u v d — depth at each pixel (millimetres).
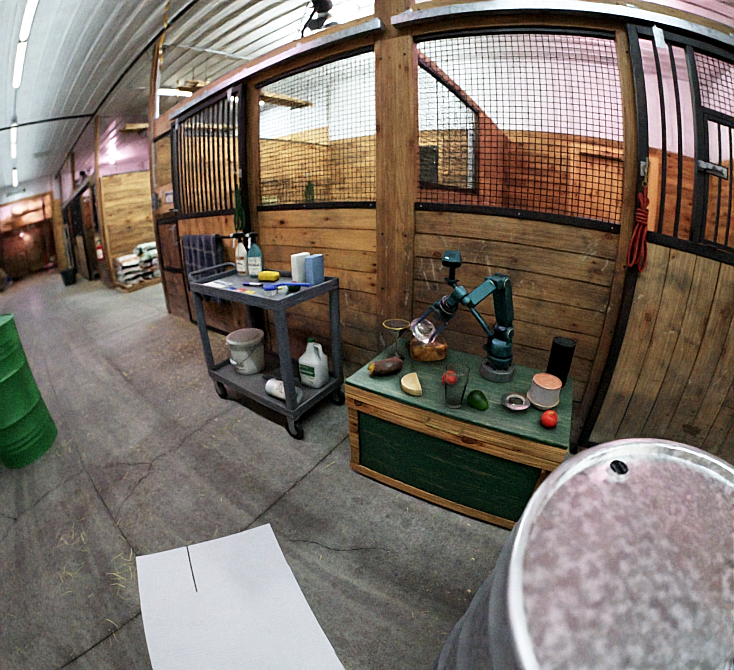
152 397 2109
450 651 538
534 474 1043
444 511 1333
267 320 2735
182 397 2139
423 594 958
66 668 340
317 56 1639
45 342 2976
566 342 1252
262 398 1807
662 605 214
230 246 2573
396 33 1356
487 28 1138
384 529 1256
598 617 241
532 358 1675
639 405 1325
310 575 1037
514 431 1032
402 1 1243
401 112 1549
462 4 1062
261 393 1902
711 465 397
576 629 236
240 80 1942
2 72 1161
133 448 1594
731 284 889
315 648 747
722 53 475
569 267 1418
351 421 1434
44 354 2662
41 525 900
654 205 3359
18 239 9351
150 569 920
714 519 297
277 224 2320
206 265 2619
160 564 957
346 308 2249
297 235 2253
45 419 1456
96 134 4153
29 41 1049
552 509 427
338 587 993
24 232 9550
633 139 1009
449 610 885
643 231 1066
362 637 800
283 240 2340
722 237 2545
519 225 1485
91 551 900
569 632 235
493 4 992
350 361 2396
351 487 1485
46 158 5059
